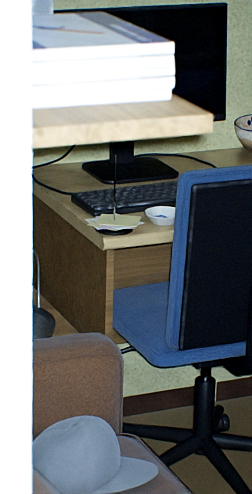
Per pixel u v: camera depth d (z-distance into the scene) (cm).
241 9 365.3
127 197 324.2
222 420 381.1
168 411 395.0
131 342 330.8
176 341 316.0
